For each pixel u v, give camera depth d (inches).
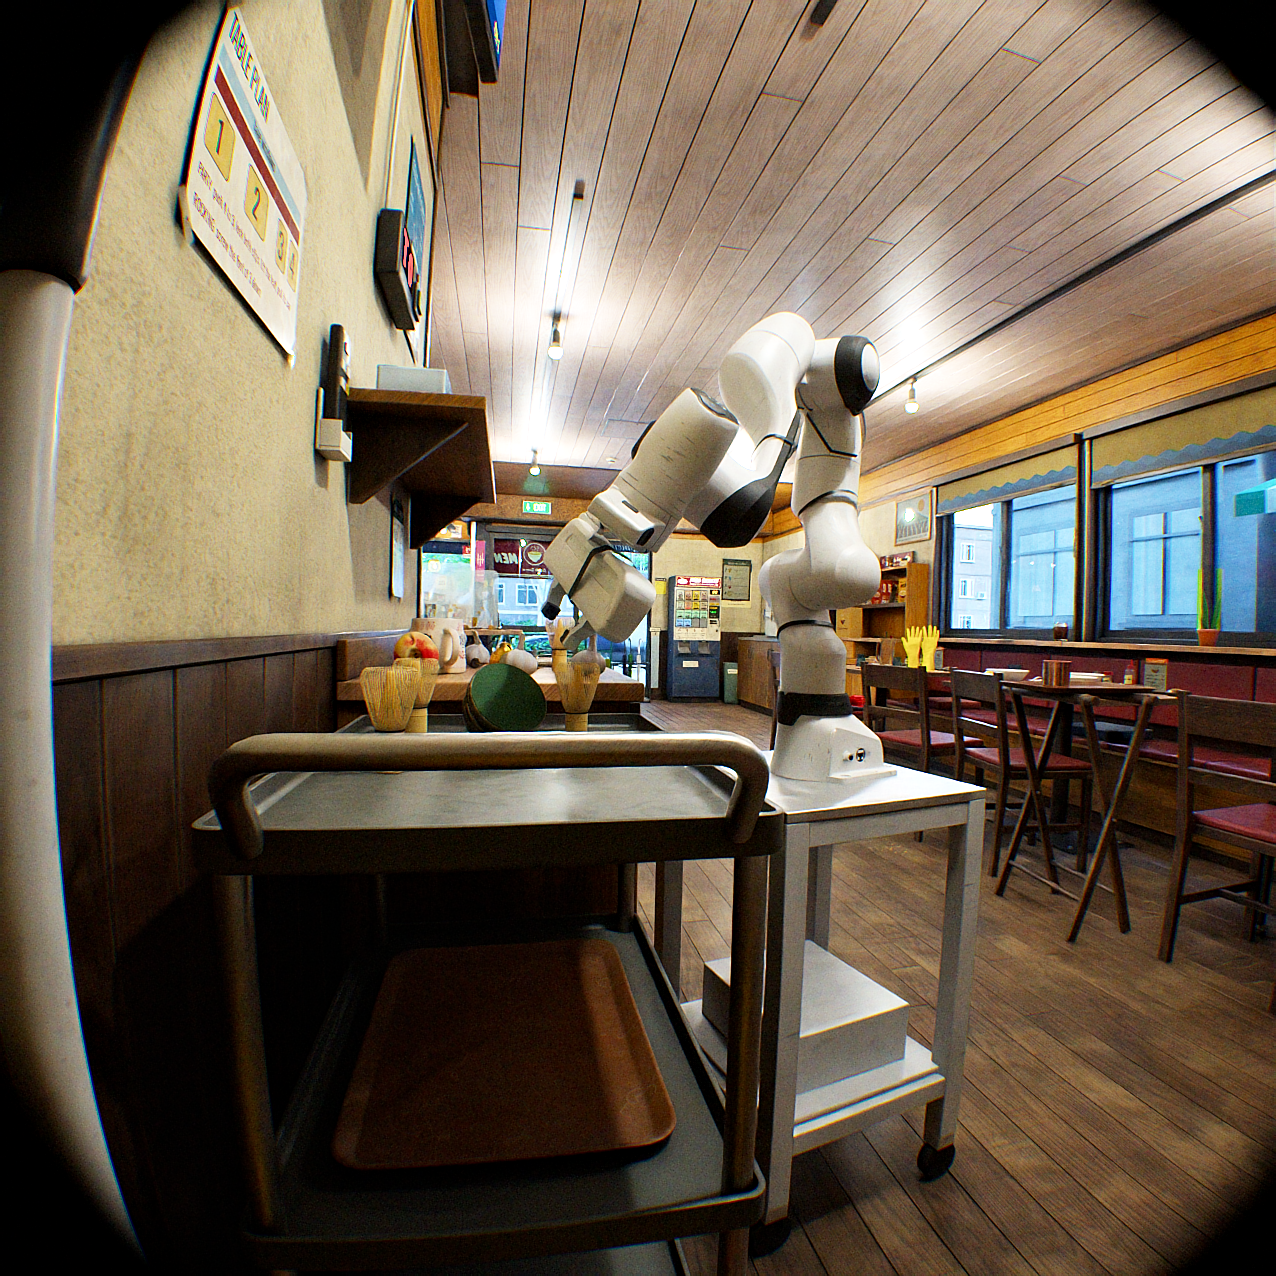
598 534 33.26
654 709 318.36
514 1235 18.16
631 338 146.86
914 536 231.48
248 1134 16.81
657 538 30.69
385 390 39.18
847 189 92.09
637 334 144.74
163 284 17.43
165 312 17.75
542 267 116.76
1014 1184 42.64
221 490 22.77
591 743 15.97
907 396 177.74
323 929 36.49
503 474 283.88
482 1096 25.12
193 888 20.60
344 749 14.72
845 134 80.53
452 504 68.26
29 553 5.84
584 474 280.80
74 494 14.20
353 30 32.99
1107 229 95.39
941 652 185.21
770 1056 37.45
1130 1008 64.86
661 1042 29.57
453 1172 21.22
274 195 24.77
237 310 22.95
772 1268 36.77
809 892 56.91
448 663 46.68
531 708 33.27
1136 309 119.69
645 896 95.79
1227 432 121.94
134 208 15.26
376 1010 29.73
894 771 46.83
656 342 148.73
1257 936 79.08
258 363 25.50
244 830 15.64
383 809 21.67
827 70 69.83
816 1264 36.98
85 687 14.90
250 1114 16.84
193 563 20.80
